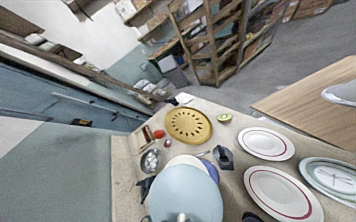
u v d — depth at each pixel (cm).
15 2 108.8
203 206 7.7
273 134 23.1
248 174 20.8
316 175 17.0
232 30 131.2
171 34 224.6
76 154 30.2
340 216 14.3
